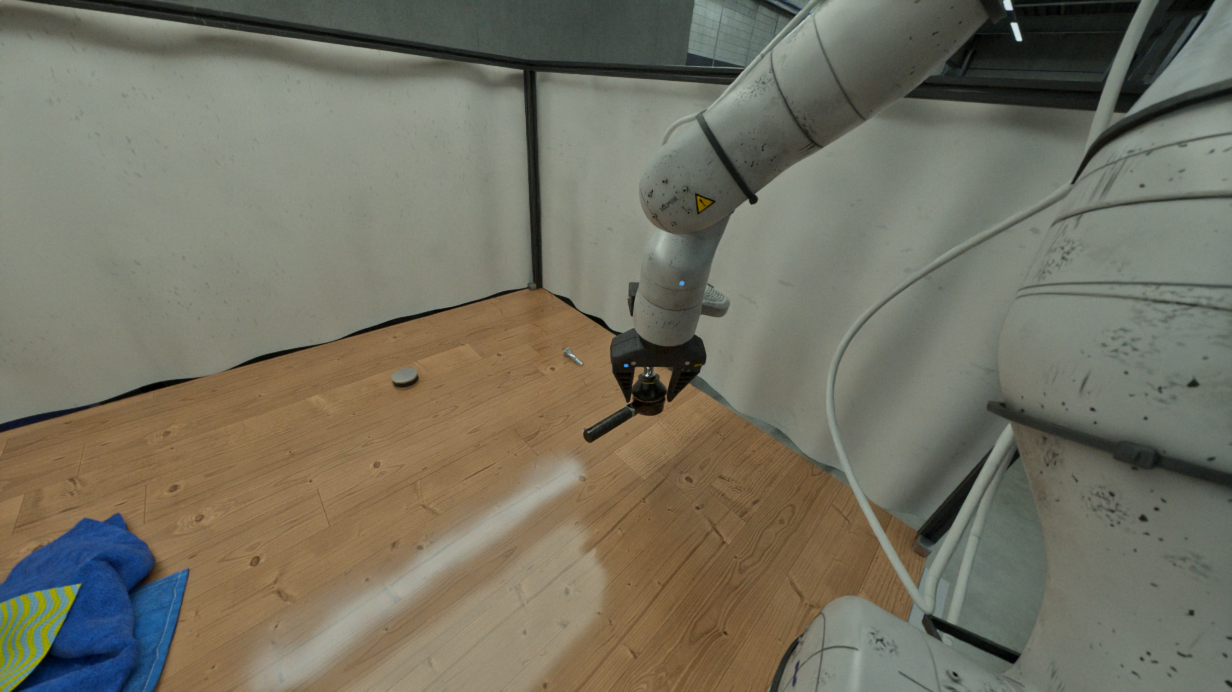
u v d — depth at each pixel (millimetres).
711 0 5471
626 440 664
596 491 574
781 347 649
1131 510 114
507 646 406
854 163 489
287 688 363
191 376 692
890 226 491
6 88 463
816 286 576
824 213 532
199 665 371
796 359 644
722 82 542
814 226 546
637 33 1979
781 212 583
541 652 404
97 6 460
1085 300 122
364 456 587
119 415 609
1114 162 128
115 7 469
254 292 713
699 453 655
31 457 535
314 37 595
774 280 618
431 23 1376
